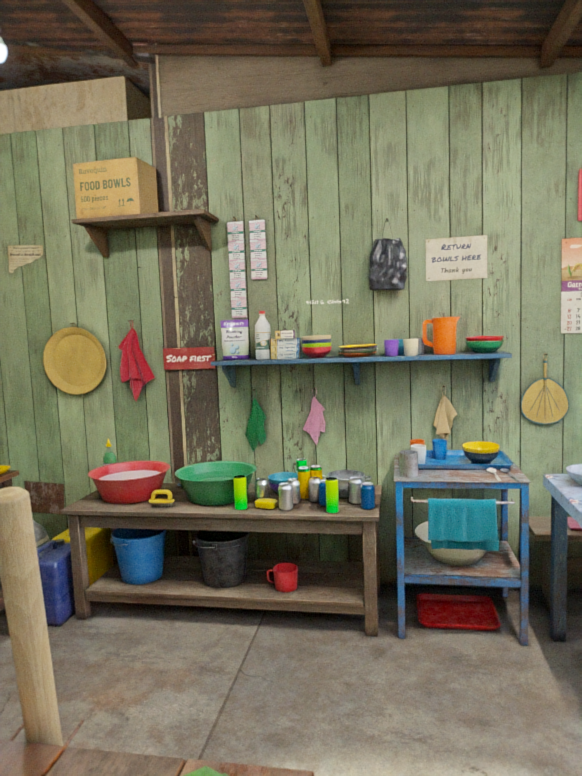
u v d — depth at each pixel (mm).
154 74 3128
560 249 2857
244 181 3089
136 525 2842
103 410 3375
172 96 3132
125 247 3243
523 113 2818
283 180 3053
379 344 3059
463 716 2120
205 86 3096
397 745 1987
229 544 2831
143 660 2559
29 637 830
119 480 2852
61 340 3362
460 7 2515
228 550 2836
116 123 3174
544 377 2914
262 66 3033
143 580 2958
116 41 2923
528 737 2002
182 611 2994
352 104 2950
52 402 3427
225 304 3181
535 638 2619
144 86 3527
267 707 2212
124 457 3386
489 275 2928
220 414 3256
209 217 3002
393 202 2967
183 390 3283
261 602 2771
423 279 2984
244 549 2904
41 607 843
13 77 3606
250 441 3243
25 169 3294
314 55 2967
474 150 2874
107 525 2870
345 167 2990
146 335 3280
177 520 2802
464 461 2860
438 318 2834
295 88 3017
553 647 2542
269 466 3240
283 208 3069
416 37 2824
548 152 2818
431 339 3010
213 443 3281
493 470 2660
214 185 3119
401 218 2969
